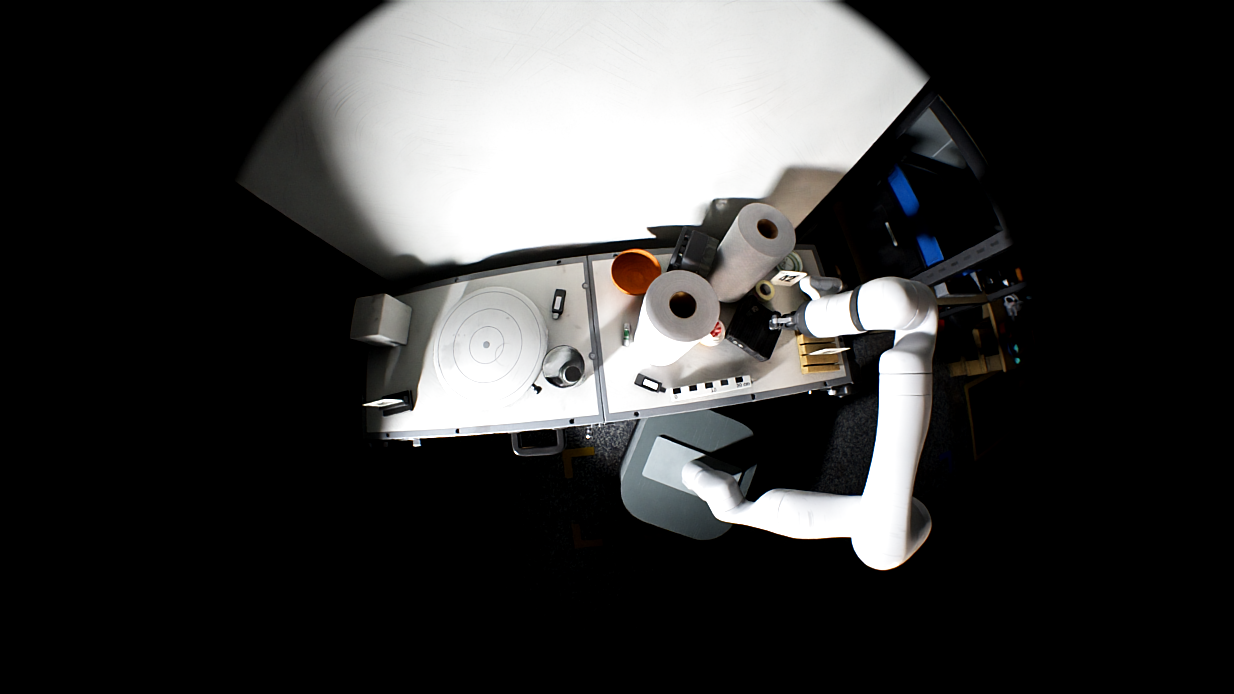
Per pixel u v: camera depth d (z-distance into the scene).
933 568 1.063
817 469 1.221
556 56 0.257
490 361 0.619
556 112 0.342
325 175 0.319
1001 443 1.189
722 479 0.653
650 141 0.415
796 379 0.642
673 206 0.598
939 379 1.293
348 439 1.251
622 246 0.750
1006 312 0.912
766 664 1.020
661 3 0.199
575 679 1.026
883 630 1.007
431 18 0.173
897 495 0.241
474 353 0.622
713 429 0.976
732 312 0.673
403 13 0.155
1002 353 0.866
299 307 1.403
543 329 0.632
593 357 0.654
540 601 1.117
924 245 0.536
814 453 1.236
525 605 1.112
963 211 0.765
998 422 1.217
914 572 1.071
